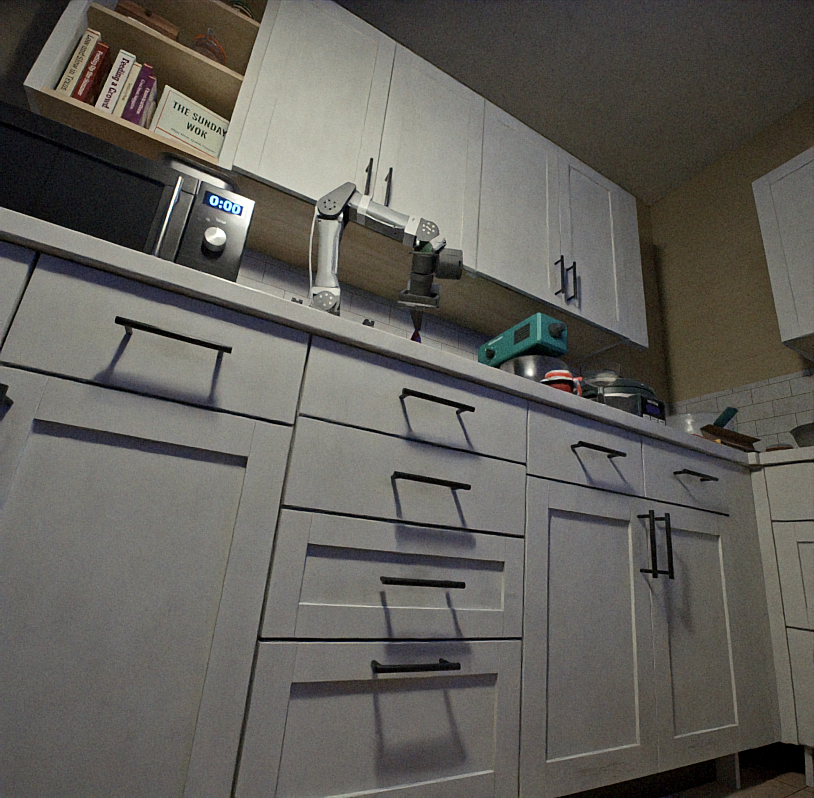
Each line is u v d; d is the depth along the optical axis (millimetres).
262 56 1214
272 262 1418
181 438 628
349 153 1268
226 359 683
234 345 694
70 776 495
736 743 1055
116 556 566
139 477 599
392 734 681
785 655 1192
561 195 1714
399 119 1385
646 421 1136
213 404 659
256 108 1144
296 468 697
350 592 701
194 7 1221
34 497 539
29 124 742
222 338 687
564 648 878
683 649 1048
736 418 2007
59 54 957
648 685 955
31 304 576
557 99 2148
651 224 2682
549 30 1863
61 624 524
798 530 1228
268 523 658
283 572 653
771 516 1295
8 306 563
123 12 1107
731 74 1949
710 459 1275
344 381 771
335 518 709
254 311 710
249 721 587
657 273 2568
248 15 1333
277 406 705
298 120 1209
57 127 763
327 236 1055
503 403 935
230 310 703
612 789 956
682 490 1174
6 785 465
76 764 500
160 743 543
